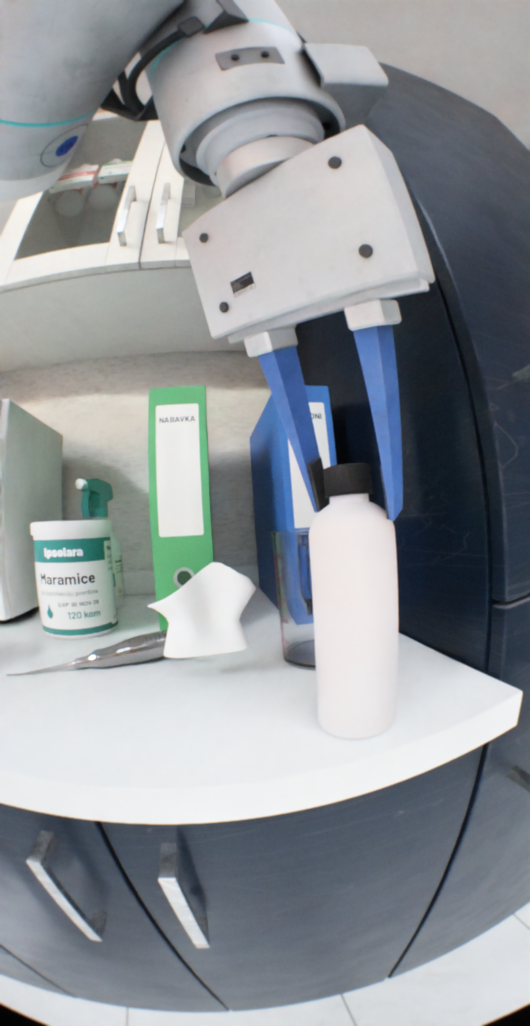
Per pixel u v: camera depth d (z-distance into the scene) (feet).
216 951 0.396
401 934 0.492
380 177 0.298
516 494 0.691
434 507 0.952
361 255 0.371
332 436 1.479
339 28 1.319
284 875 0.494
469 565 0.797
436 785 0.584
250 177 0.390
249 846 0.496
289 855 0.506
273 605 1.766
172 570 1.309
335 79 0.245
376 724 0.532
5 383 2.218
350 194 0.335
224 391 2.524
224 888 0.463
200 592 0.877
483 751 0.636
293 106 0.296
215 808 0.420
